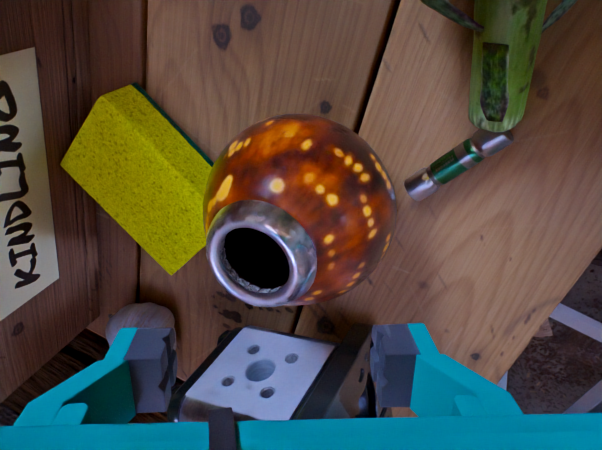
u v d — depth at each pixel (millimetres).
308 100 255
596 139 211
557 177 225
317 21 233
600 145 211
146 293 394
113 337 364
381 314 307
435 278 278
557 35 198
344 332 327
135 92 285
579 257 239
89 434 91
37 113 277
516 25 170
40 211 311
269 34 246
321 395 264
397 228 272
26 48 254
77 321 405
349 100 246
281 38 244
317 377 282
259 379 309
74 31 279
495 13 169
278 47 247
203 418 276
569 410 492
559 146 218
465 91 222
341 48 235
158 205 291
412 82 230
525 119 218
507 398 112
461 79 221
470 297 275
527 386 1308
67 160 306
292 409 262
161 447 88
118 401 125
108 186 302
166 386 133
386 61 230
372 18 223
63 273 361
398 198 262
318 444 89
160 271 373
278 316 345
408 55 224
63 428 93
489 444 89
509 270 257
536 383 1292
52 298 361
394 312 302
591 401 463
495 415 98
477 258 261
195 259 350
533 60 185
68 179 324
